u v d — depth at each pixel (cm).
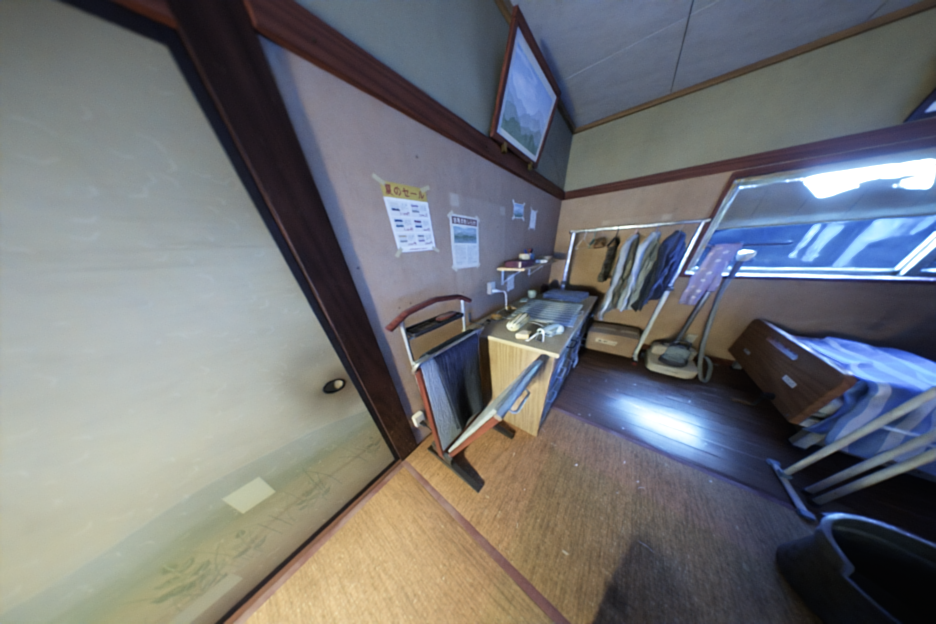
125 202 30.4
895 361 89.2
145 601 44.4
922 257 103.0
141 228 32.0
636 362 164.0
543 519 77.0
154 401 37.7
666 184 139.1
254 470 53.6
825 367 87.4
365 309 64.1
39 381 29.2
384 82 49.1
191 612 51.6
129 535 40.0
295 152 41.3
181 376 39.4
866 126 94.6
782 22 83.3
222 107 33.3
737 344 147.2
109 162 28.7
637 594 59.7
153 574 44.2
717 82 110.4
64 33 24.6
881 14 82.3
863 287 113.3
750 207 124.4
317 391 60.7
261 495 56.7
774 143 109.7
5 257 25.5
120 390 34.6
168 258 34.6
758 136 111.5
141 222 31.8
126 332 33.5
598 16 77.6
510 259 133.4
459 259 92.7
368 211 56.5
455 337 77.0
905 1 78.0
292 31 36.1
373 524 78.1
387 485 91.0
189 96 32.0
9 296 26.3
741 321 147.6
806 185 110.3
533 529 74.4
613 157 148.4
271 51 36.2
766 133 109.7
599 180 158.7
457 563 67.3
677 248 134.2
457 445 81.5
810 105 99.8
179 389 39.7
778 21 82.9
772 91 103.7
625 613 56.7
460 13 60.9
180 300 36.8
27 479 30.6
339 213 51.3
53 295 28.3
